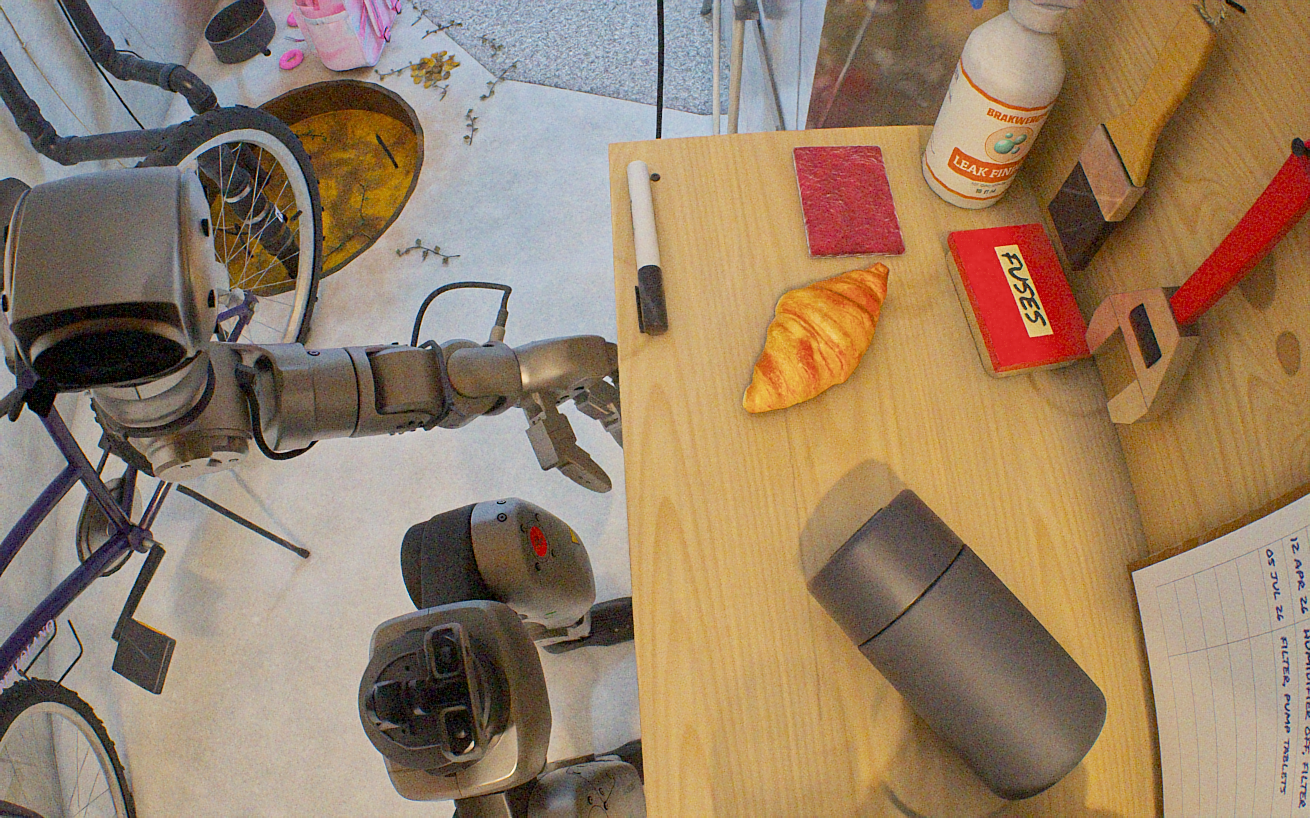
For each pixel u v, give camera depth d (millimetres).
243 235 1688
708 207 518
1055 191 488
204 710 1134
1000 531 416
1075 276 475
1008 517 419
